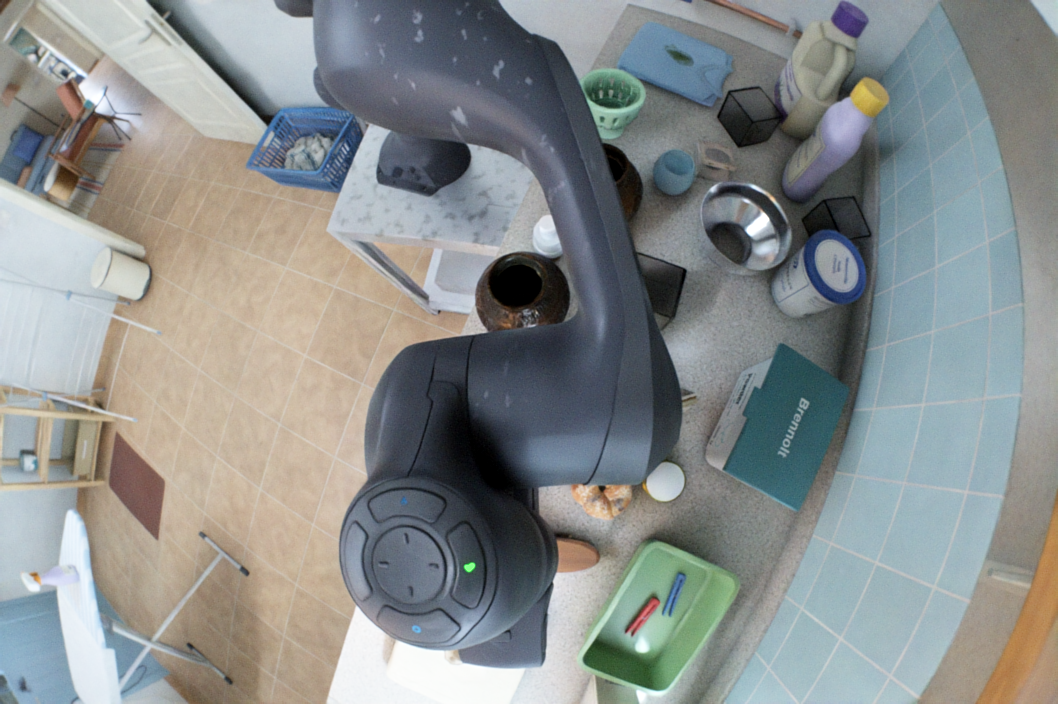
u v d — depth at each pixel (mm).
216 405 1616
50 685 634
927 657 189
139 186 1941
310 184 1632
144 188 1925
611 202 174
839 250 446
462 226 776
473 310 610
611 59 654
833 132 414
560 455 196
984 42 188
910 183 429
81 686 609
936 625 200
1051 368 158
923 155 390
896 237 462
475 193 783
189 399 1639
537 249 559
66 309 1344
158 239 1821
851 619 318
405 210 793
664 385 190
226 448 1584
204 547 1537
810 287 463
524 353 203
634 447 189
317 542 1491
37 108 1761
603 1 699
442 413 184
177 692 1366
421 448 166
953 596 197
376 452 203
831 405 425
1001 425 210
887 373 429
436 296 1413
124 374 1724
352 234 813
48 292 1181
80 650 626
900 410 381
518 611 159
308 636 1440
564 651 533
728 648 508
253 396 1599
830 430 422
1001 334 230
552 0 741
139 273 1676
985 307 259
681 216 600
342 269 1631
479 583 134
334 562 1474
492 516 148
